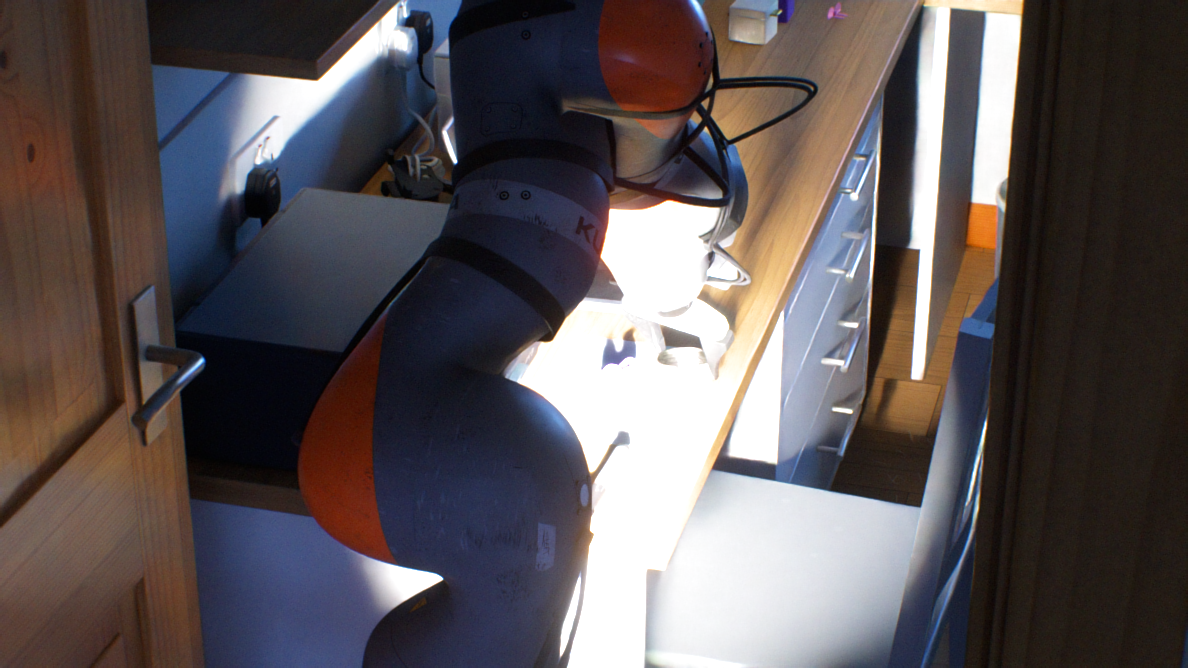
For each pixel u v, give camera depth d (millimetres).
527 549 1941
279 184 2890
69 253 2081
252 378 2523
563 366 2788
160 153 2638
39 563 2098
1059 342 890
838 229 3632
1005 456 968
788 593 2908
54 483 2104
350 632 2635
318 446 1974
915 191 4760
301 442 2005
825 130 3412
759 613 2870
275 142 2935
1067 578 935
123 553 2256
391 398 1953
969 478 2743
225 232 2844
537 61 2089
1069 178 860
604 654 2560
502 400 1952
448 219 2053
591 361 2799
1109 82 840
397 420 1940
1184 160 846
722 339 2649
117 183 2138
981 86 4689
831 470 3895
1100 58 837
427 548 1945
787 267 3021
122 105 2126
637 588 2510
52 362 2080
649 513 2507
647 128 2170
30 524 2072
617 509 2513
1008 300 936
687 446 2629
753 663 2780
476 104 2076
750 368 2807
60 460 2122
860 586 2922
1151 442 899
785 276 2999
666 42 2082
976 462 2829
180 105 2673
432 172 3176
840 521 3053
